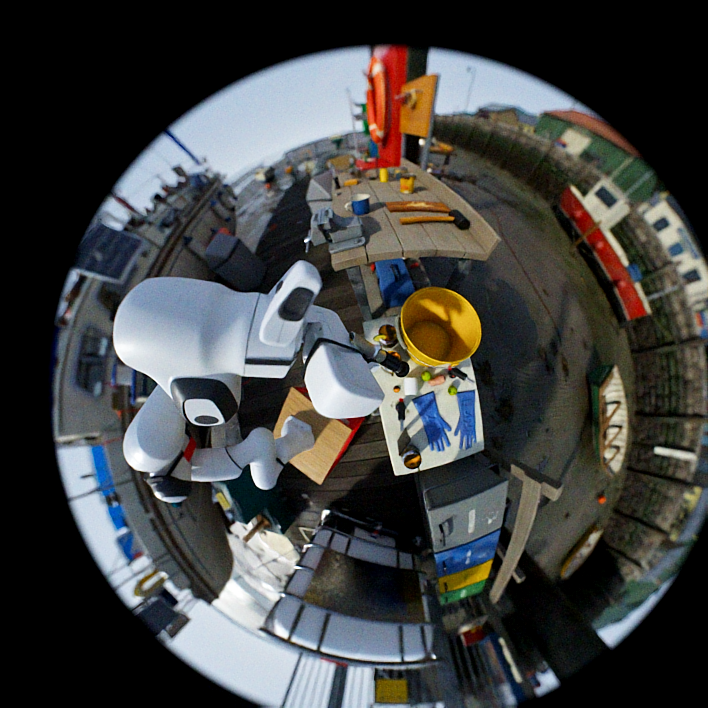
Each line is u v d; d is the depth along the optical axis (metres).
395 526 1.141
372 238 0.371
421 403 0.662
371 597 0.351
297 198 1.364
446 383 0.672
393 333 0.596
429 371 0.674
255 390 1.205
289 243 1.283
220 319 0.062
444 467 0.799
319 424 0.743
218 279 1.044
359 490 1.170
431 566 1.115
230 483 0.633
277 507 1.007
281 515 0.998
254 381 1.207
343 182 0.402
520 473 0.446
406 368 0.330
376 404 0.174
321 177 0.444
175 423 0.090
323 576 0.405
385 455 1.183
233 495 0.608
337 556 0.596
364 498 1.167
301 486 1.170
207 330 0.054
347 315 1.226
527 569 0.381
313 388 0.150
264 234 1.297
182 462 0.119
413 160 0.570
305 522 1.149
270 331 0.095
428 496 0.573
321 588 0.322
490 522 0.454
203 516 0.493
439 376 0.636
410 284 0.813
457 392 0.667
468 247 0.369
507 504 1.188
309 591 0.276
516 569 0.282
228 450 0.286
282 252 1.273
